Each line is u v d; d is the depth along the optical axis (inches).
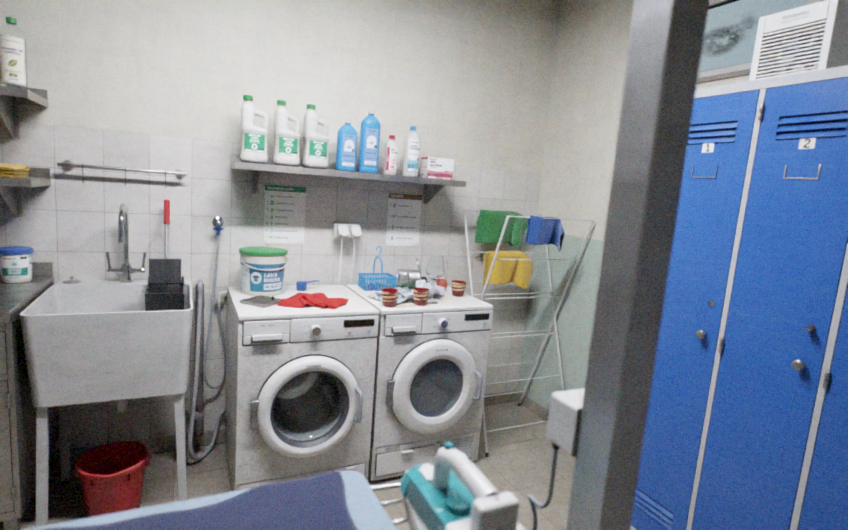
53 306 80.21
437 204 114.42
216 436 99.81
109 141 85.38
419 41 106.28
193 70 89.07
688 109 23.14
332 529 28.03
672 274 70.27
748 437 60.73
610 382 24.80
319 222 103.31
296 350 81.09
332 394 96.52
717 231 64.43
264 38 93.21
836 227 52.75
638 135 23.38
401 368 88.78
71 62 81.39
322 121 94.94
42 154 81.70
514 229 118.98
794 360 55.36
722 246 63.82
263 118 89.81
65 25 80.30
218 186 93.93
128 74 85.00
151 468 91.48
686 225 68.38
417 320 89.72
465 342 95.19
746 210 61.14
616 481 25.25
